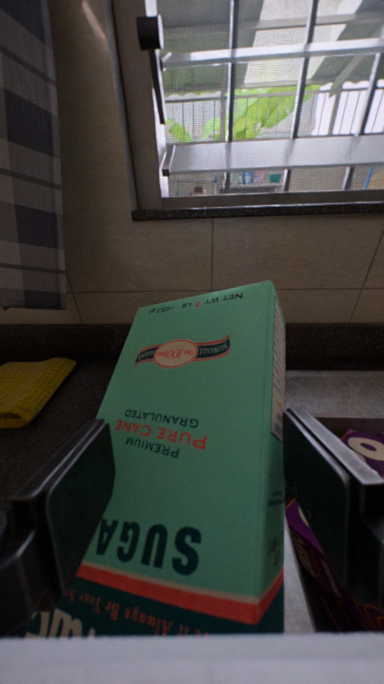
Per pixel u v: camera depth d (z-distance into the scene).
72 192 0.310
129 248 0.344
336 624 0.232
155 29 0.219
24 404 0.299
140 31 0.220
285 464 0.084
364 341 0.384
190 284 0.368
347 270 0.343
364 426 0.298
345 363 0.394
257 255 0.339
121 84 0.276
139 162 0.316
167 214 0.307
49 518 0.051
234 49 0.314
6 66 0.184
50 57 0.204
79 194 0.311
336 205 0.291
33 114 0.204
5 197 0.215
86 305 0.399
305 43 0.319
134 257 0.351
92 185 0.304
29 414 0.293
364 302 0.368
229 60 0.253
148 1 0.252
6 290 0.250
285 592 0.156
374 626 0.164
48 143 0.218
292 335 0.386
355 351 0.395
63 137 0.279
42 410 0.319
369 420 0.293
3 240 0.228
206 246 0.337
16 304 0.260
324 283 0.355
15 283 0.250
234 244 0.333
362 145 0.329
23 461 0.251
